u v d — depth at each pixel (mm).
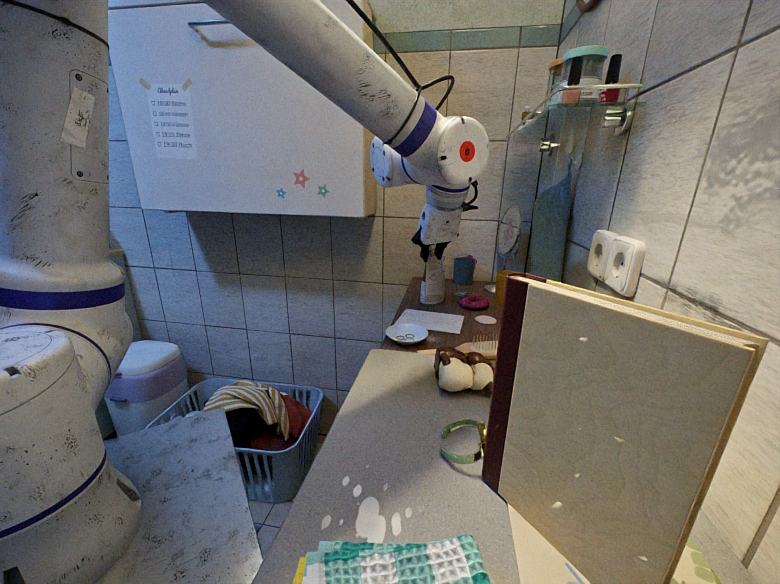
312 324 1436
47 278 460
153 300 1542
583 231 705
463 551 257
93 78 453
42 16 400
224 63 996
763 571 276
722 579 271
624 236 533
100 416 1443
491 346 706
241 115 1033
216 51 989
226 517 497
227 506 514
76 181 463
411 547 261
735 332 186
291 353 1501
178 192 1149
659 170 457
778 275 281
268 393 1383
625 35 584
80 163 461
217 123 1053
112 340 543
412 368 570
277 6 394
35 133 425
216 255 1413
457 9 1013
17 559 365
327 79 452
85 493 413
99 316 515
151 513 501
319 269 1352
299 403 1456
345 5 898
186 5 965
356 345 1430
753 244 307
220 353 1569
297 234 1322
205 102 1040
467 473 366
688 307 383
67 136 443
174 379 1431
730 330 188
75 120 445
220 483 553
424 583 243
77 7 419
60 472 383
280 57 439
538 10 981
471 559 251
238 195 1114
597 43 707
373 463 376
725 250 337
